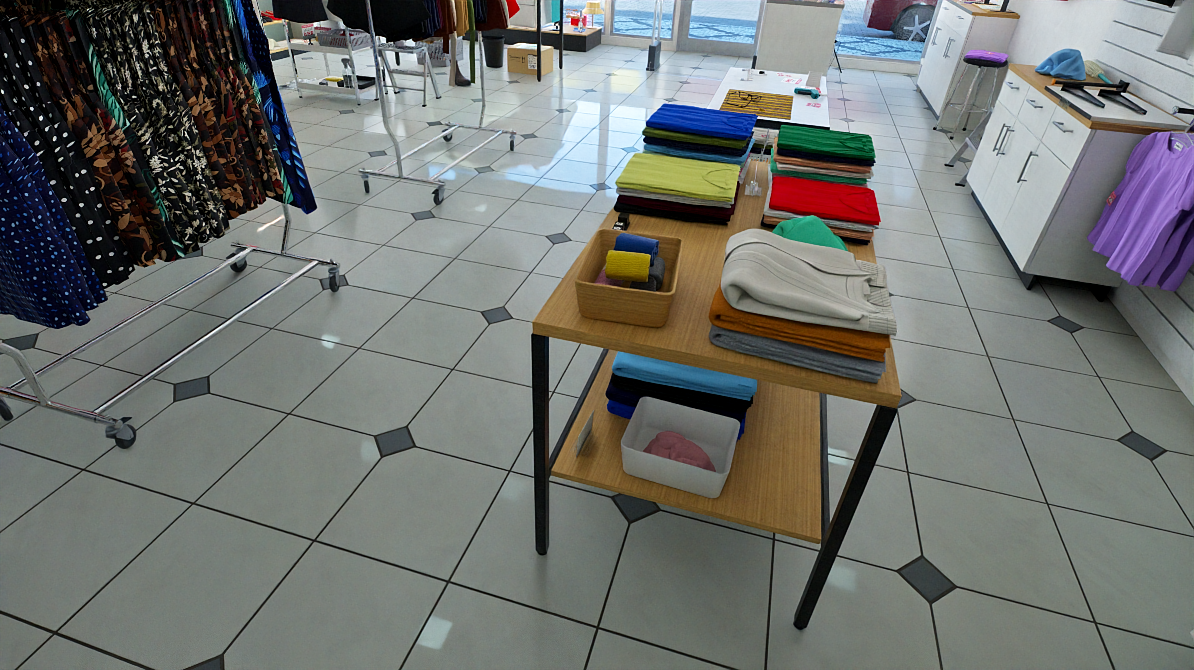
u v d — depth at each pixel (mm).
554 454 1581
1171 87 2781
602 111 5387
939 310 2811
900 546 1730
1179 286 2478
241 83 2130
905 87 6706
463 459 1936
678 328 1242
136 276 2767
